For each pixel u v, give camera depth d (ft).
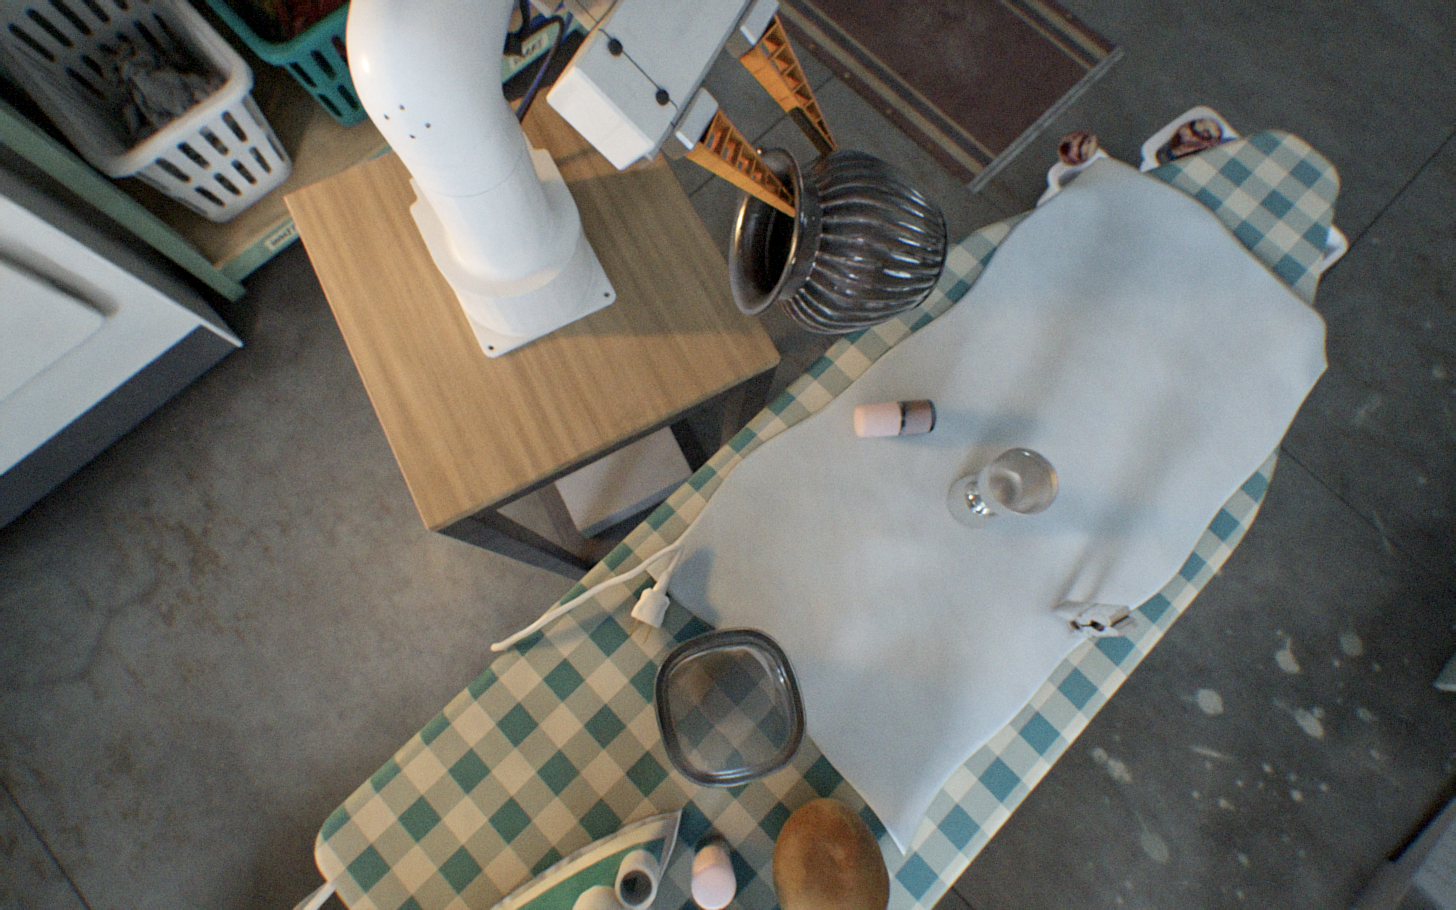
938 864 1.712
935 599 1.854
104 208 3.988
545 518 4.797
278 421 4.931
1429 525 4.879
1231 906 4.298
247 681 4.519
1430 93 5.729
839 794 1.746
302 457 4.873
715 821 1.727
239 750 4.422
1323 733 4.544
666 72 0.929
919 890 1.698
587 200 2.088
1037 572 1.880
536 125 2.147
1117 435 1.974
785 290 1.119
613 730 1.773
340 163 4.995
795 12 5.807
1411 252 5.381
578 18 0.955
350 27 1.154
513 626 4.625
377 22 1.117
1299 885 4.331
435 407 1.930
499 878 1.690
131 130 4.639
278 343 5.069
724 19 0.976
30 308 3.584
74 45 4.637
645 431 2.013
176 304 4.315
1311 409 5.068
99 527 4.738
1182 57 5.776
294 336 5.083
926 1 5.854
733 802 1.738
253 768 4.398
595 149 2.130
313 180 4.960
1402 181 5.529
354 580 4.680
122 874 4.248
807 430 1.962
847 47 5.732
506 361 1.964
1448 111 5.691
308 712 4.481
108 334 4.134
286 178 4.960
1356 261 5.356
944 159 5.497
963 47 5.750
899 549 1.884
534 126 2.146
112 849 4.279
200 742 4.429
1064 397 1.999
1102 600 1.862
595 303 1.992
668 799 1.737
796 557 1.880
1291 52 5.805
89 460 4.732
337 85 4.666
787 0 5.835
